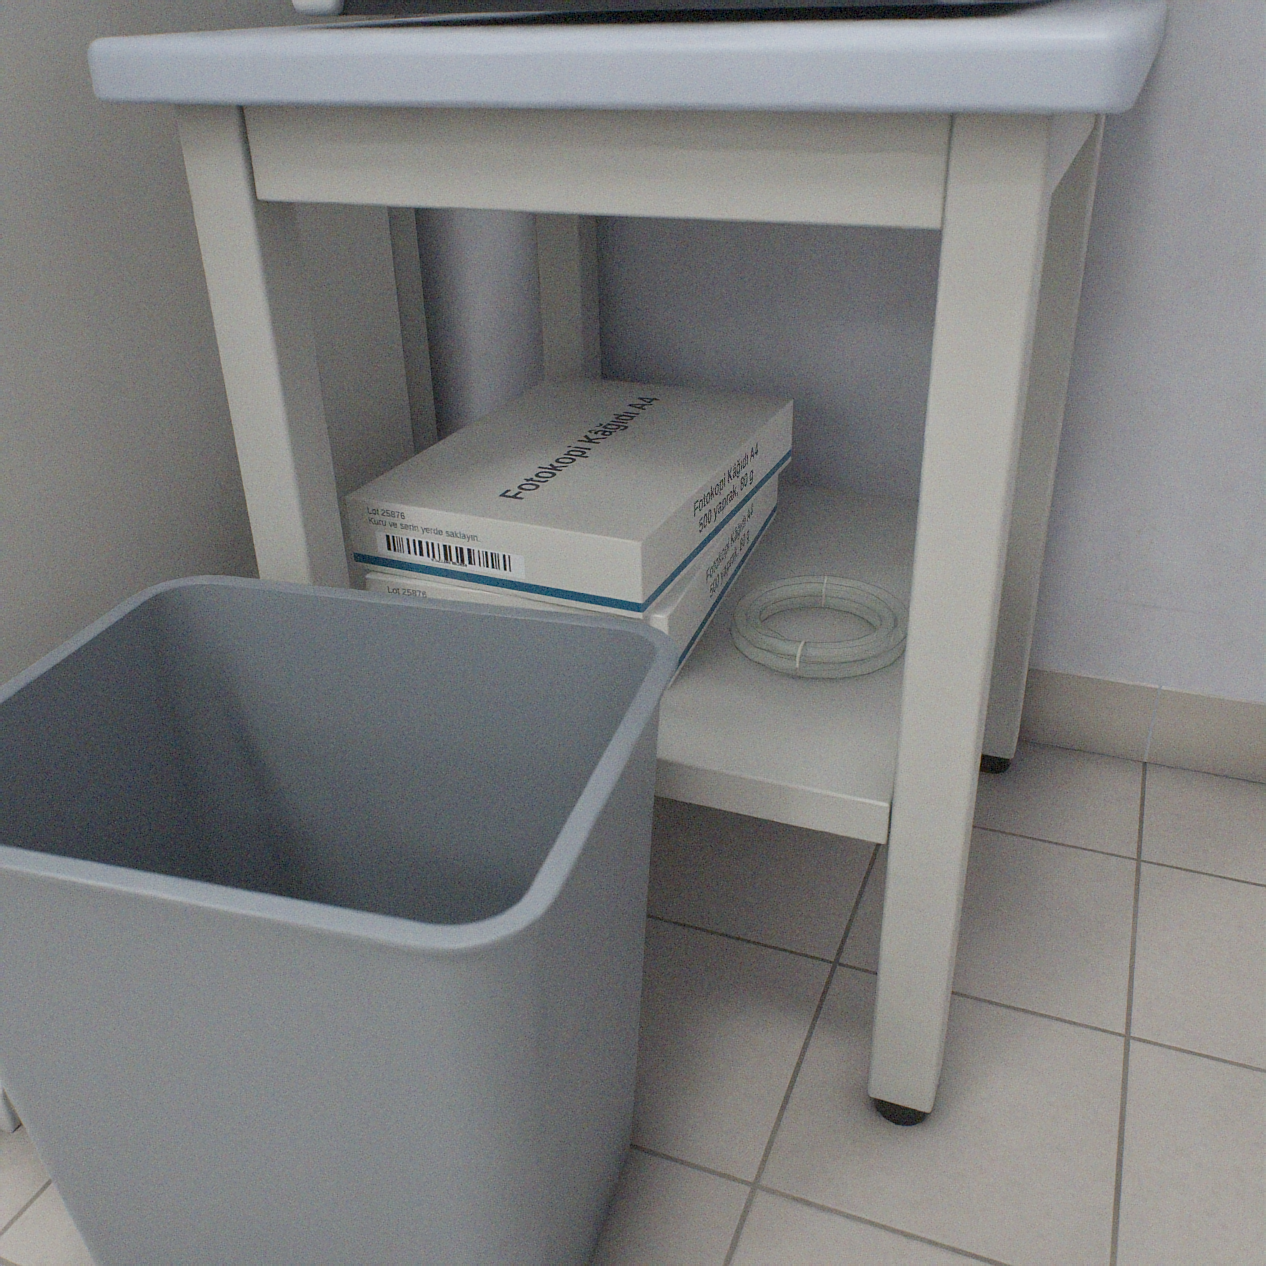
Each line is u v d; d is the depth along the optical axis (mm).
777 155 542
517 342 1169
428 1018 465
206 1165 565
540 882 460
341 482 1006
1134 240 933
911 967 706
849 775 690
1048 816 1046
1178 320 946
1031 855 1001
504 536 767
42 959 516
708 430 906
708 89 507
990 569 583
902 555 951
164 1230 607
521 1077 493
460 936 435
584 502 786
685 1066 815
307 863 769
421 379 1105
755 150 544
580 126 569
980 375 545
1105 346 974
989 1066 808
